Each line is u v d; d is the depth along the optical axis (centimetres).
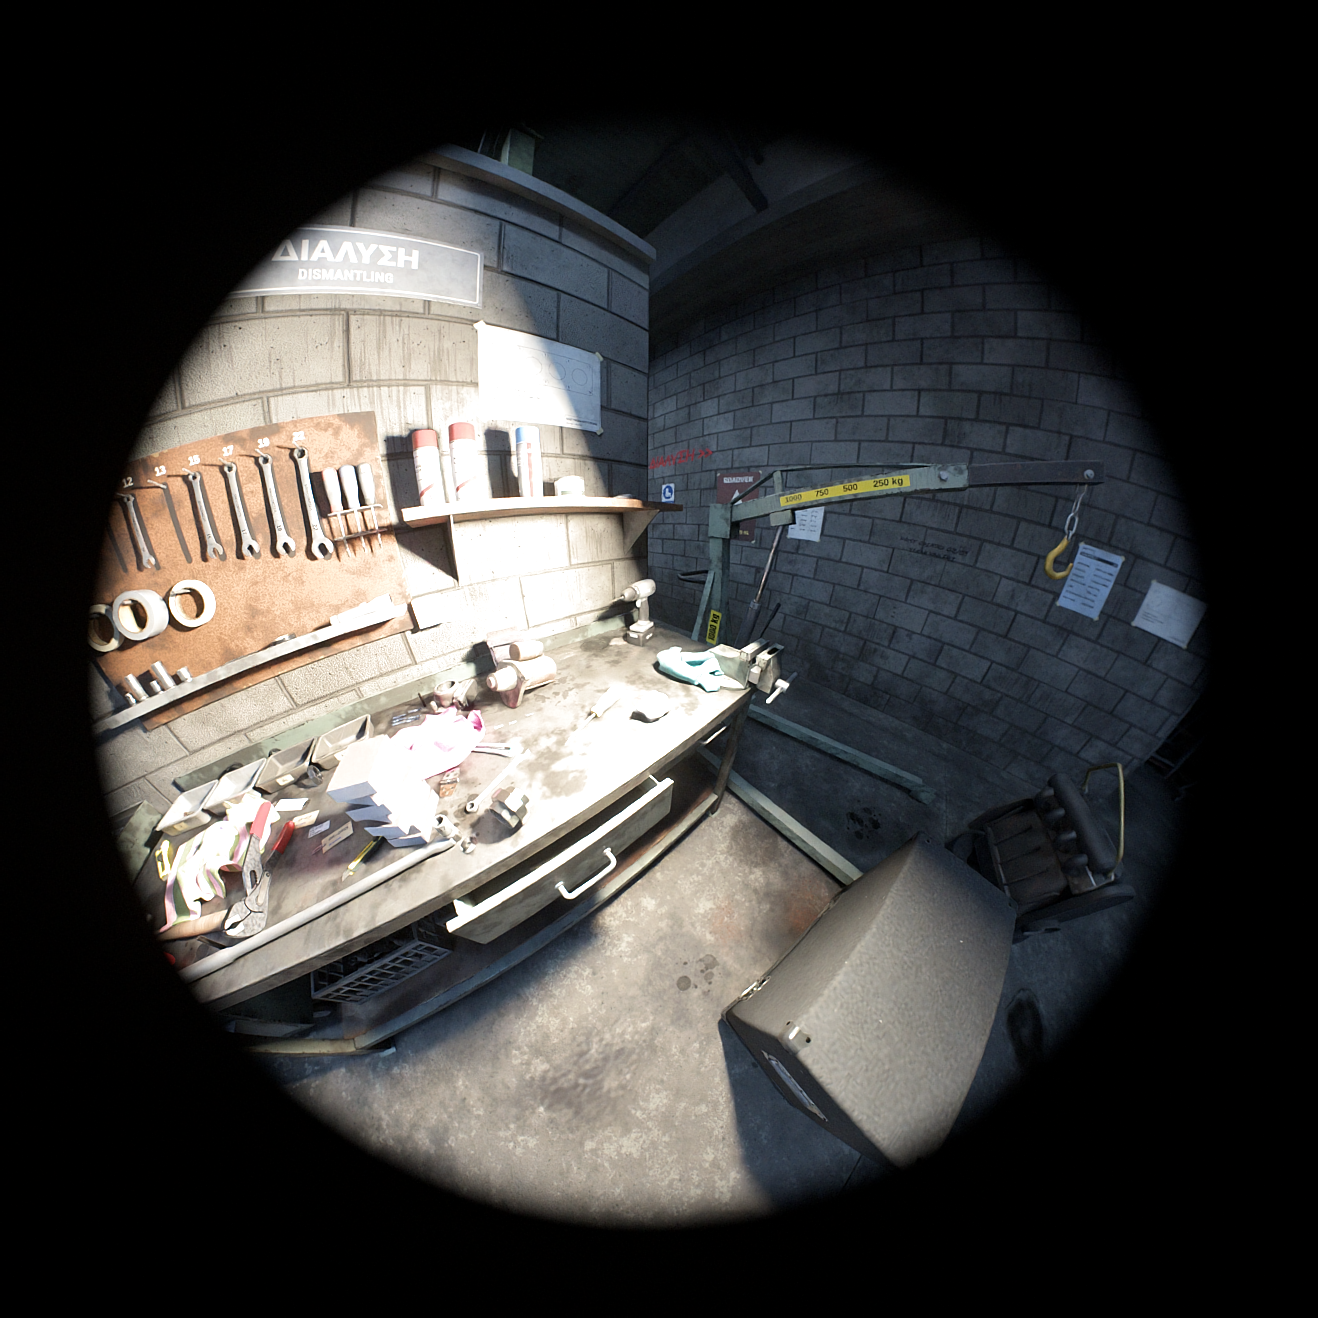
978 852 67.6
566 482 65.6
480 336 39.5
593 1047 43.8
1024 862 44.2
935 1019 16.1
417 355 33.5
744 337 150.6
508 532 72.7
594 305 50.6
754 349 152.0
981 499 95.1
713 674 79.2
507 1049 39.0
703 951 72.8
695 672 74.9
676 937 77.9
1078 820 28.6
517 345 46.4
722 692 74.2
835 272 76.7
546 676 73.0
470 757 50.5
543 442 66.8
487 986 55.4
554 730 59.8
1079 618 65.8
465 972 49.5
